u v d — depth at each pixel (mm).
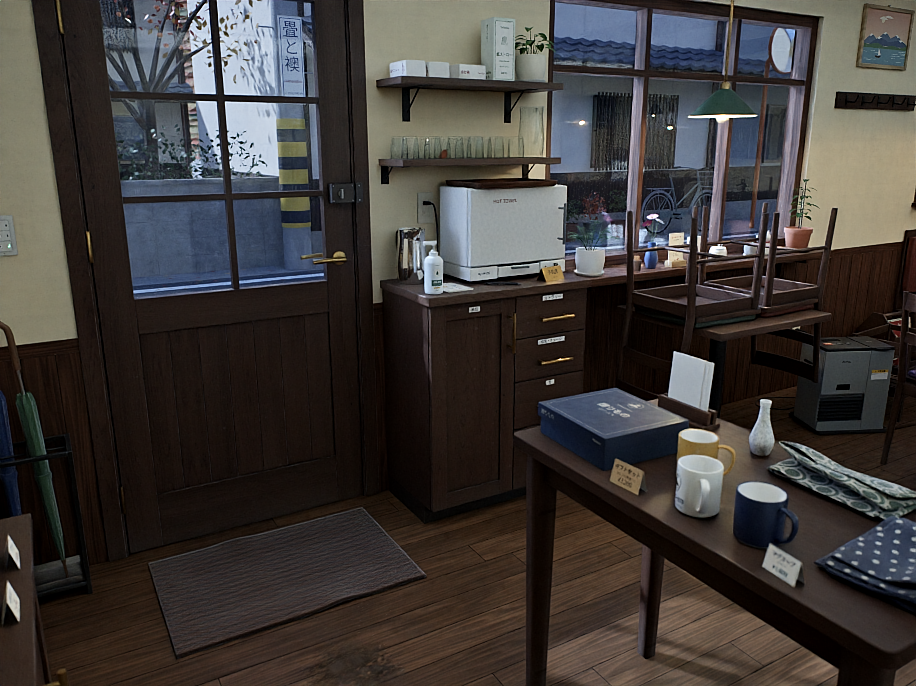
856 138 4151
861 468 3265
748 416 3894
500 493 2957
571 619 2233
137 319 2428
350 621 2227
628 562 2537
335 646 2116
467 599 2333
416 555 2585
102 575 2470
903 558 1154
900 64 4188
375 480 3020
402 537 2703
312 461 2866
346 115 2632
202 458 2651
